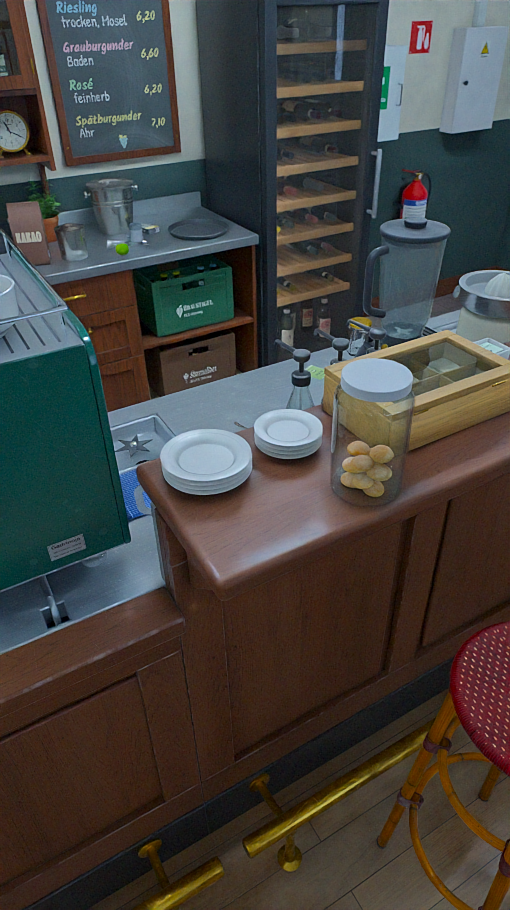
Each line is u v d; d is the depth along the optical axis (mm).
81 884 1407
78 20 2573
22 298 1025
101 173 2930
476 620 1829
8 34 2482
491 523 1561
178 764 1371
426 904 1476
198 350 3305
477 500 1467
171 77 2854
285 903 1483
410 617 1579
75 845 1357
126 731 1225
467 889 1500
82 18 2577
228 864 1553
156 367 3062
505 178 4255
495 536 1608
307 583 1284
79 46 2621
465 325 1554
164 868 1549
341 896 1493
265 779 1598
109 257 2596
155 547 1196
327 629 1417
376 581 1420
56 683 976
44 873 1318
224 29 2597
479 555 1617
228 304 2996
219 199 3101
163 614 1063
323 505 951
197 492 953
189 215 3095
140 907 1295
